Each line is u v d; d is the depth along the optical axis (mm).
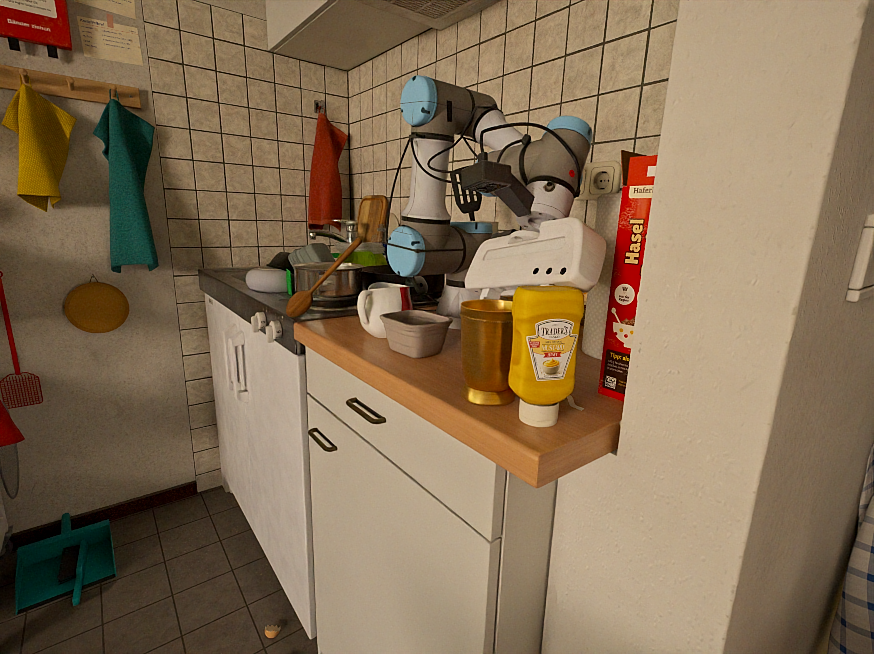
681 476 441
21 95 1262
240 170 1679
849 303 454
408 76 1526
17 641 1192
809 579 653
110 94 1389
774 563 492
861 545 759
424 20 1301
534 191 552
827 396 481
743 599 440
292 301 909
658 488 462
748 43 357
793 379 388
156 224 1556
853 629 762
